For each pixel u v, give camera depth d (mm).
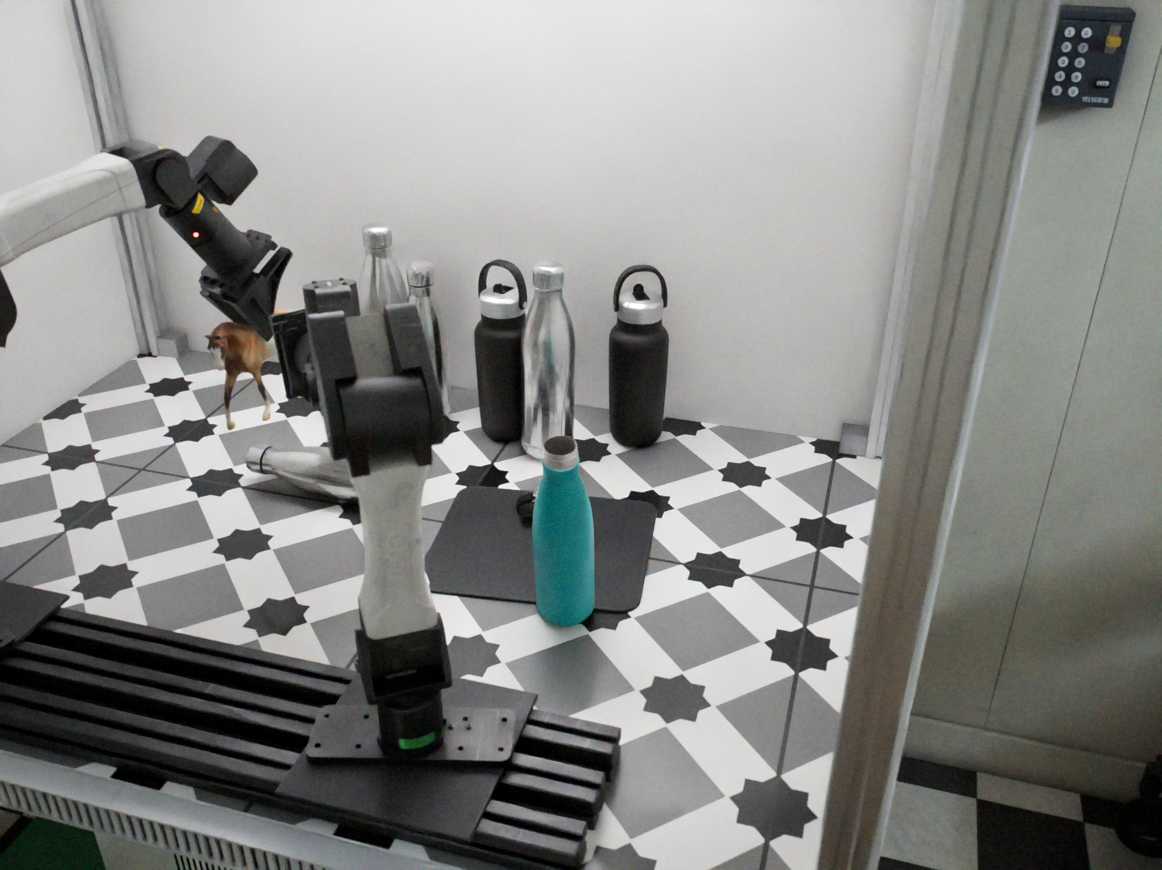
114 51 1719
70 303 1769
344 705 1113
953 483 667
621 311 1567
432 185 1673
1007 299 1772
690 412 1736
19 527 1474
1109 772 2146
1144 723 2082
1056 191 1670
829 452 1657
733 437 1696
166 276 1905
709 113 1500
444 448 1664
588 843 1020
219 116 1722
